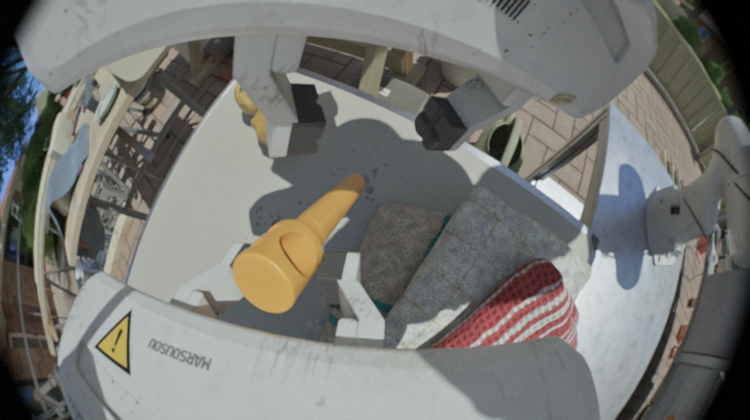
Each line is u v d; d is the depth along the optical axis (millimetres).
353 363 54
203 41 1321
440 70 1097
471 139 1006
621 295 277
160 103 1385
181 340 53
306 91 71
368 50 668
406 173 282
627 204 308
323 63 1193
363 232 275
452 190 272
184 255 301
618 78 58
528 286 155
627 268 285
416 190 277
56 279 1493
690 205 134
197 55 1202
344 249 274
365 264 231
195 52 1172
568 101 71
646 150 314
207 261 294
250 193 304
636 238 291
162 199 328
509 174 266
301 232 94
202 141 336
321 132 71
